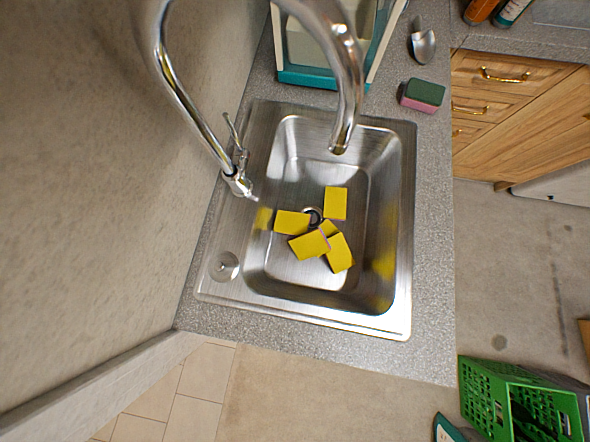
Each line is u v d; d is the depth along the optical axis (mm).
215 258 396
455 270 1272
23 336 166
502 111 814
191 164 350
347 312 376
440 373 352
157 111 259
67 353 202
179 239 354
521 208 1375
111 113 203
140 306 289
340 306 401
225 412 1089
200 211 408
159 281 321
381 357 359
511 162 1088
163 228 309
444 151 465
